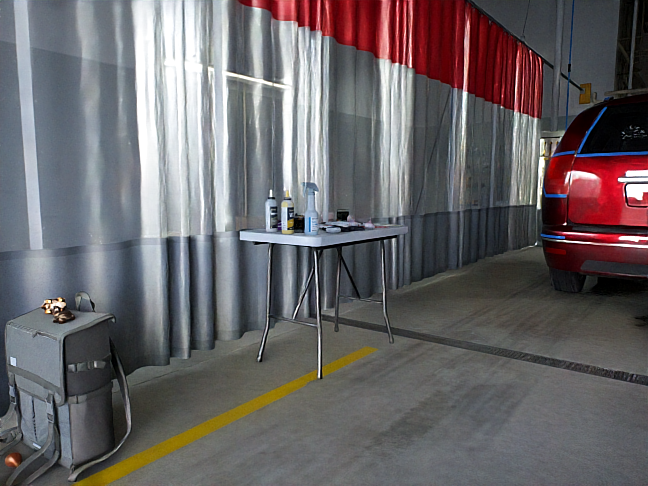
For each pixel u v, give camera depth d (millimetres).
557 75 8173
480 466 1788
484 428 2069
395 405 2281
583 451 1895
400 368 2745
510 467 1783
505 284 5130
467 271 5912
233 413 2196
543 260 6825
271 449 1897
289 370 2709
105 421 1802
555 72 8184
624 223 3708
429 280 5333
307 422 2114
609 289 4900
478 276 5583
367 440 1966
